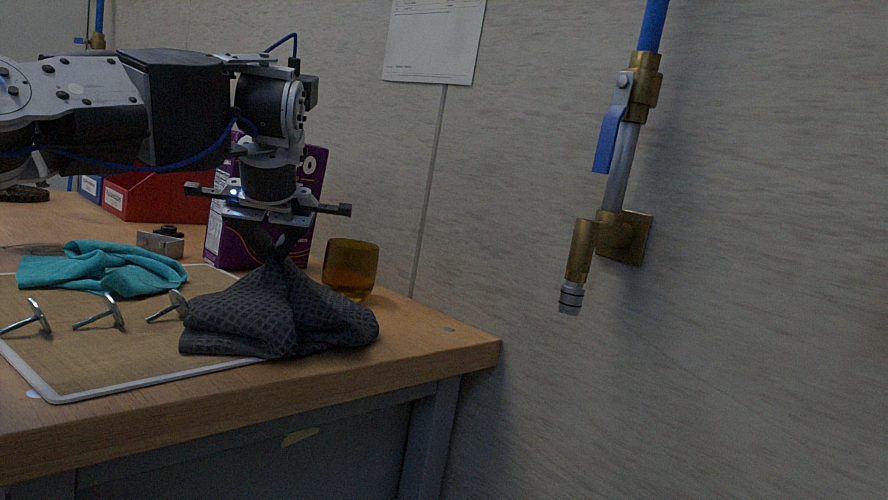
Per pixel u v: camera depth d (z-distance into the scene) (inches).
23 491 17.08
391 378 25.33
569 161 28.26
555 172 28.83
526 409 30.08
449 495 33.93
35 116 14.39
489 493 31.83
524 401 30.16
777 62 22.00
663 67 25.03
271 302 23.61
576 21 27.99
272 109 20.29
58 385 17.81
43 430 15.81
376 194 38.58
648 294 25.51
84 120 15.29
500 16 31.23
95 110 15.44
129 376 19.15
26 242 33.37
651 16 23.05
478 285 32.35
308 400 22.23
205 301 23.40
